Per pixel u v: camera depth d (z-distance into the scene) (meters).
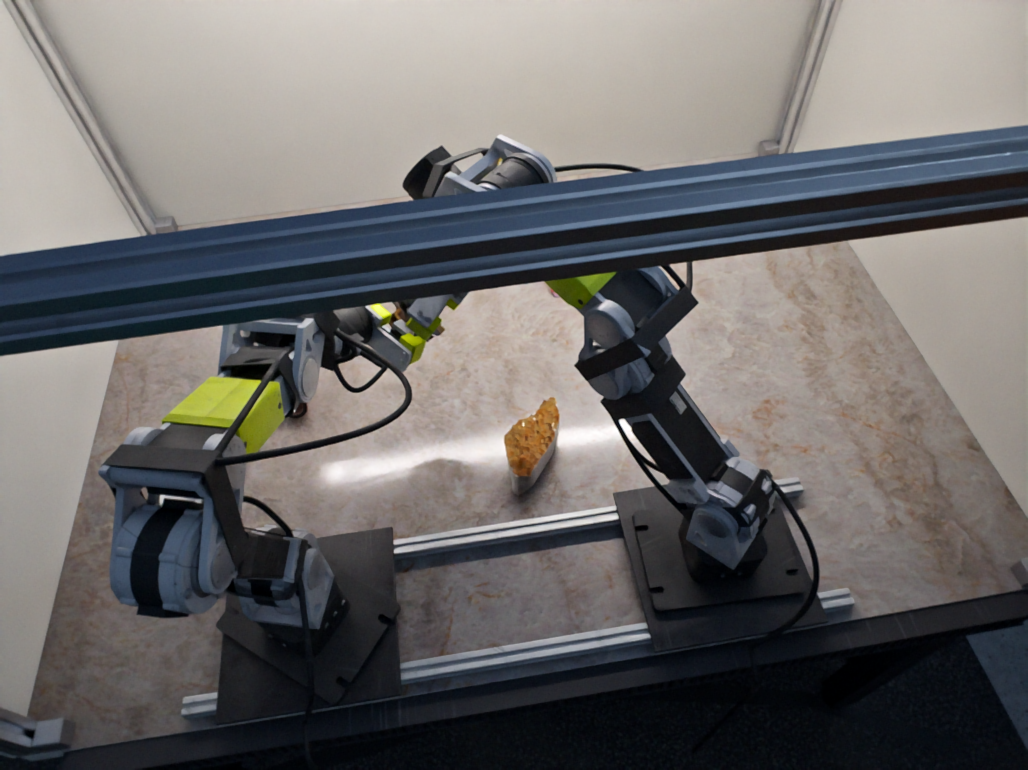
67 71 1.026
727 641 0.809
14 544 0.811
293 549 0.670
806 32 1.178
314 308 0.287
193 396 0.586
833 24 1.143
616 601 0.843
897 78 1.010
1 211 0.874
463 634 0.826
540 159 0.641
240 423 0.527
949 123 0.920
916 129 0.986
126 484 0.515
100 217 1.128
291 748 0.782
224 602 0.861
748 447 0.965
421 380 1.058
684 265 1.184
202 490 0.491
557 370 1.059
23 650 0.799
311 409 1.034
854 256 1.182
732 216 0.281
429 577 0.870
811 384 1.025
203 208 1.279
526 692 0.787
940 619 0.816
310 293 0.283
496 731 1.407
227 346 0.647
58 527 0.900
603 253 0.290
